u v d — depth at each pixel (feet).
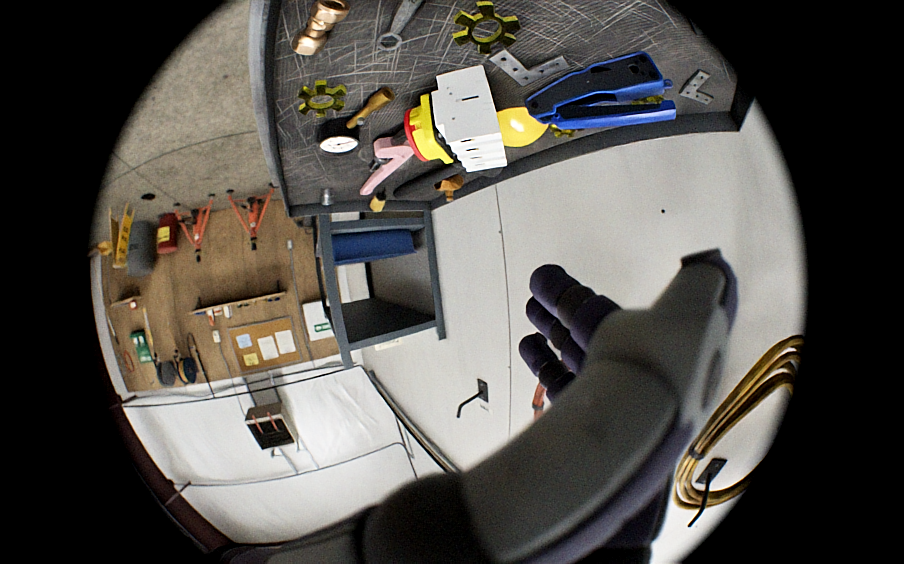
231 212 5.597
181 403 3.591
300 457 7.270
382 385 7.061
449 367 2.988
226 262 5.671
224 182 3.854
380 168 1.142
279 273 7.105
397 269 3.900
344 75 0.416
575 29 0.231
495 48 0.375
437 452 3.884
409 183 1.505
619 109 0.373
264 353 6.658
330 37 0.248
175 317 4.054
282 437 5.880
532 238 1.617
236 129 2.293
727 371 0.451
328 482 7.911
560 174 1.293
